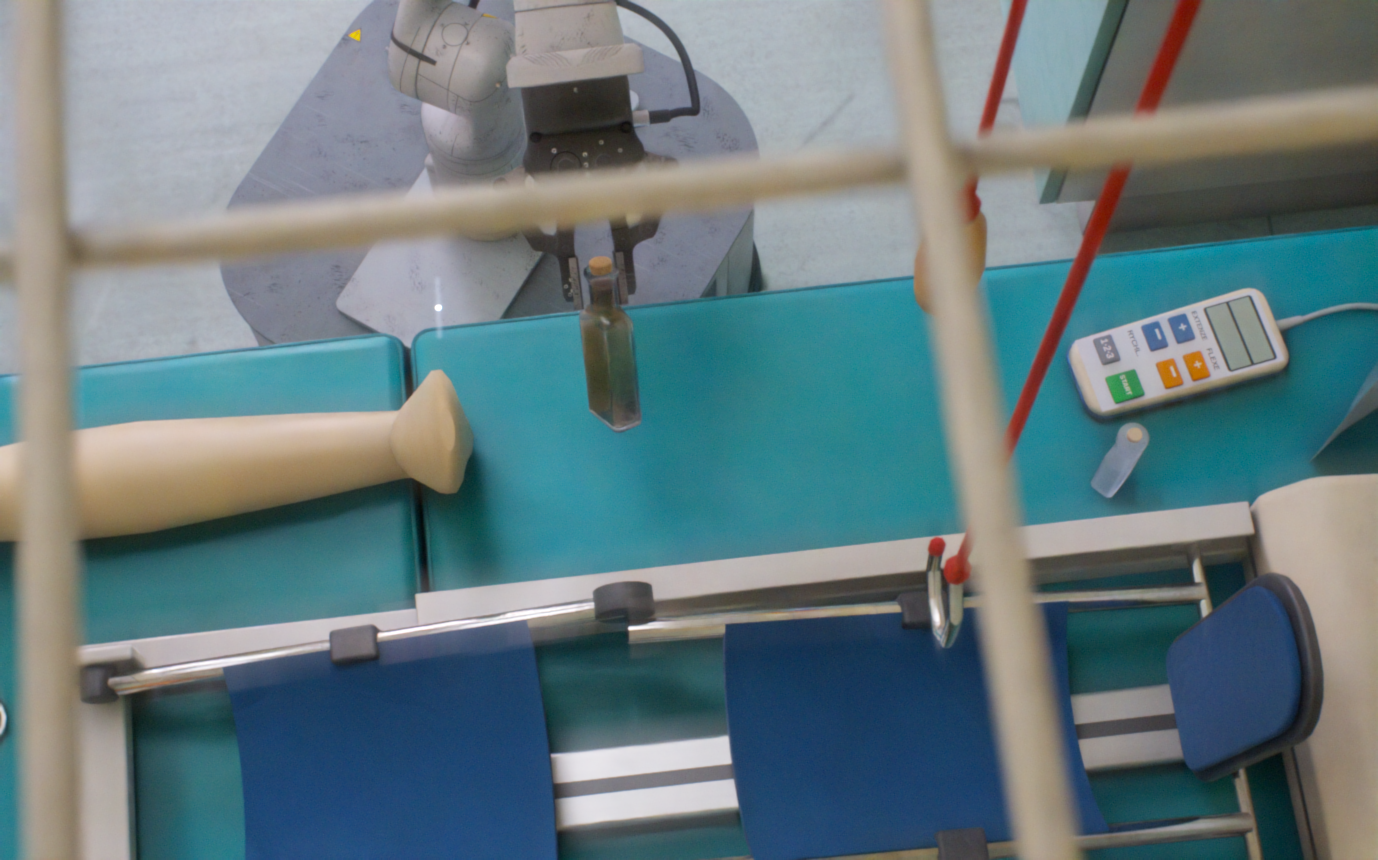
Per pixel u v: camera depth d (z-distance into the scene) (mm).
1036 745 222
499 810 1573
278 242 251
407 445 1641
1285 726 1458
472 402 1784
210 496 1693
